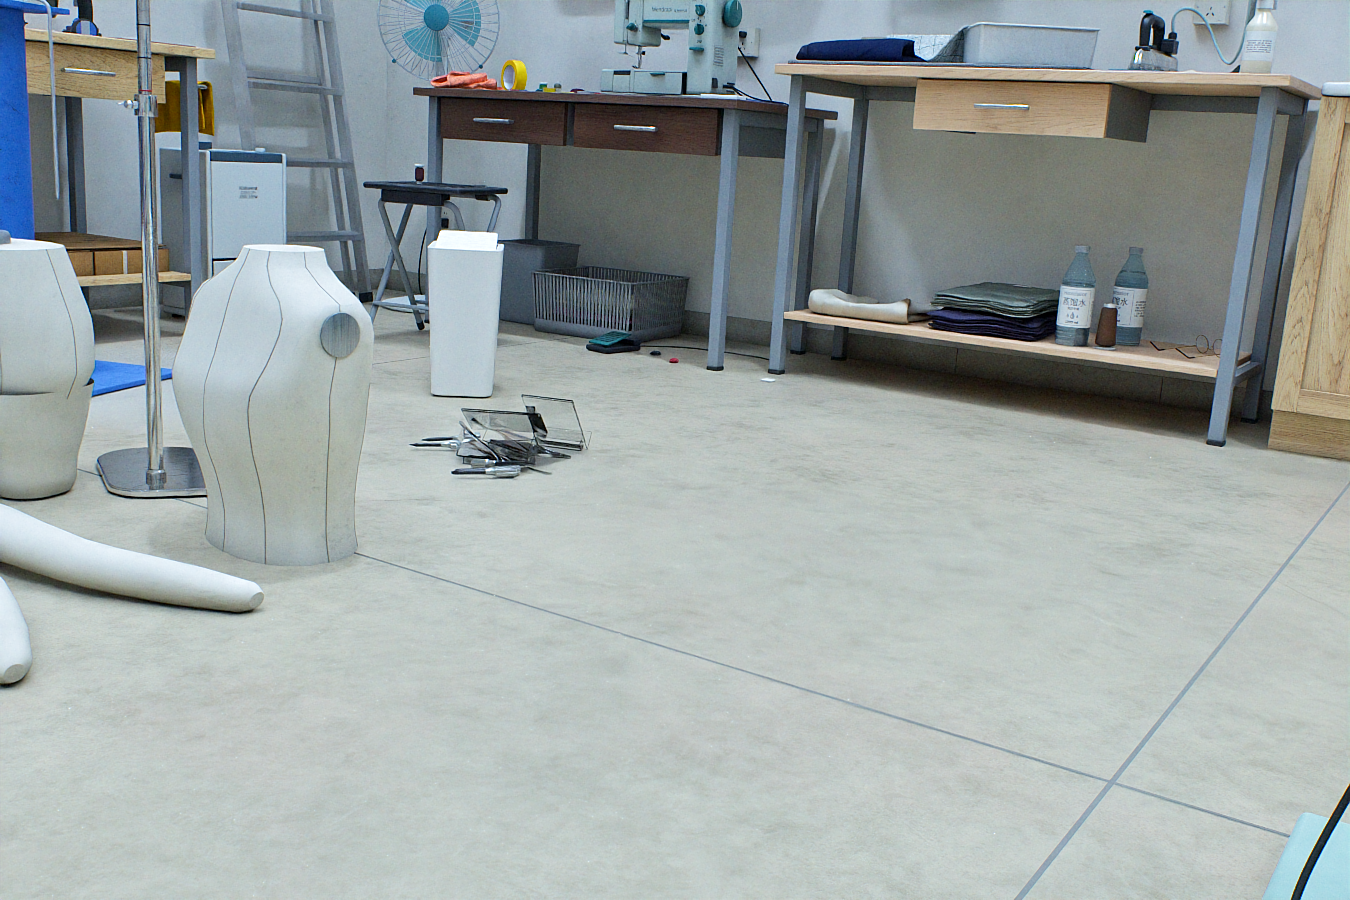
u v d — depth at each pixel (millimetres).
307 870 1119
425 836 1185
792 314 3724
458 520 2161
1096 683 1637
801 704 1520
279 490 1856
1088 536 2297
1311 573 2159
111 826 1169
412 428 2810
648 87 3875
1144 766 1415
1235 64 3437
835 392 3554
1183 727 1522
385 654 1590
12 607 1530
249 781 1264
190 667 1518
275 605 1730
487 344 3143
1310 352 3041
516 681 1535
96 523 2028
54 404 2091
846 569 2029
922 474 2679
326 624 1675
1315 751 1479
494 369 3289
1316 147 2962
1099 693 1606
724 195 3671
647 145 3786
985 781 1358
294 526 1880
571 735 1404
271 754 1321
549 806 1252
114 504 2132
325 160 4588
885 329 3574
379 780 1282
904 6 3904
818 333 4217
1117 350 3359
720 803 1278
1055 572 2080
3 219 2902
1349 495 2726
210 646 1582
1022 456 2905
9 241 2116
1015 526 2333
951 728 1480
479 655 1605
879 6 3947
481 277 3104
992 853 1216
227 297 1867
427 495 2299
